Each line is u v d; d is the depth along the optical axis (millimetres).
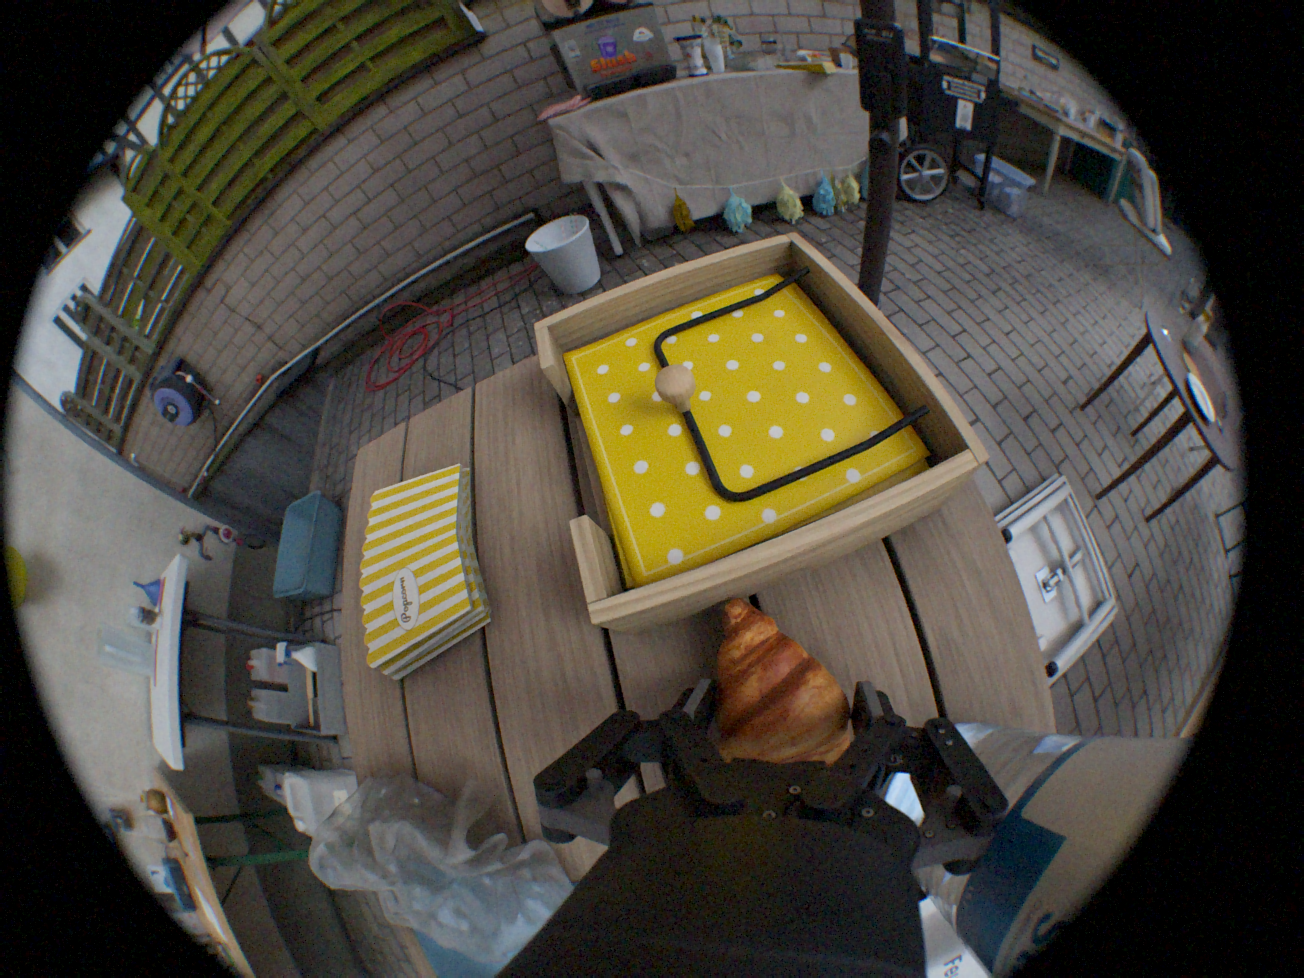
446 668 229
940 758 73
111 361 1118
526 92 1263
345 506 1516
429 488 274
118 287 798
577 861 154
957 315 1011
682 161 1210
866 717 114
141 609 494
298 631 1318
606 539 194
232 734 798
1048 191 1106
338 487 1597
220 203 1023
